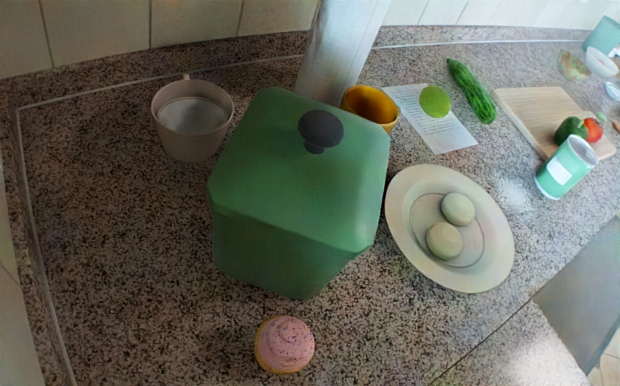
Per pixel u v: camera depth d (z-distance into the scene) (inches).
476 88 30.77
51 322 13.75
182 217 18.90
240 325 16.56
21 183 16.52
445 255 20.58
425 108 28.16
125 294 15.96
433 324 18.88
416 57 34.18
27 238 14.50
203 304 16.68
